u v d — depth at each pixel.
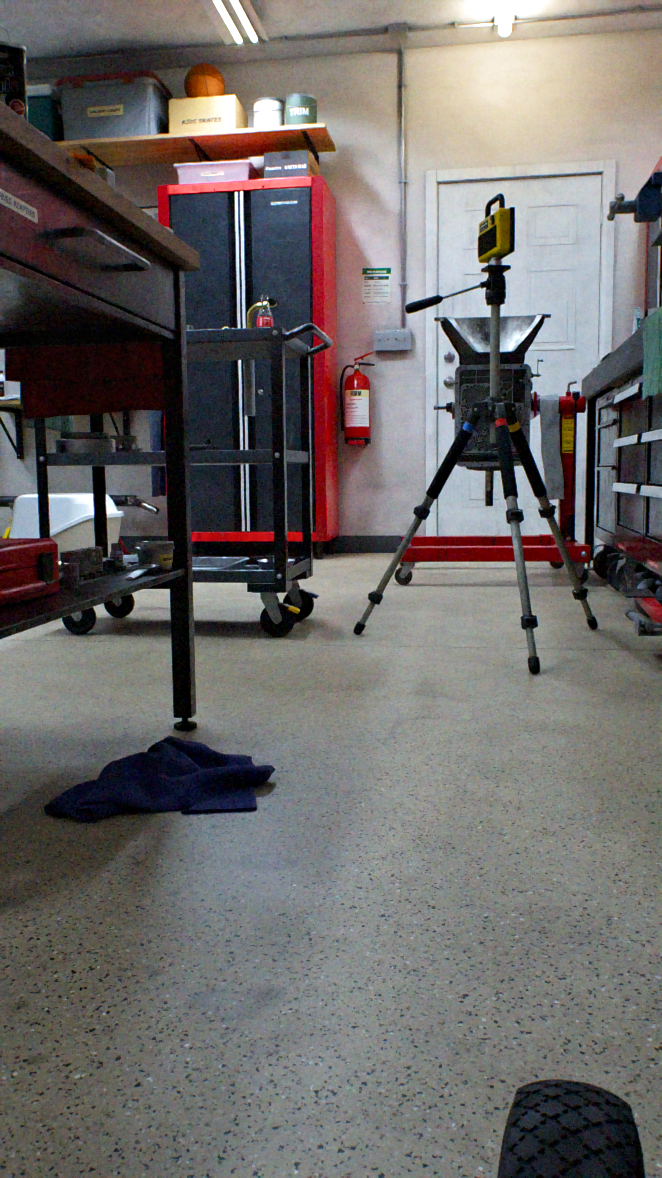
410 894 1.100
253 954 0.967
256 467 5.302
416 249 5.493
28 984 0.916
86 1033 0.834
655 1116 0.718
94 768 1.587
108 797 1.368
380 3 4.850
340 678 2.254
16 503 4.354
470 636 2.801
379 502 5.686
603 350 5.380
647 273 5.206
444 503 5.629
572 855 1.205
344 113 5.472
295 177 5.180
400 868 1.172
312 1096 0.746
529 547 3.989
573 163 5.295
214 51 5.377
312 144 5.305
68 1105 0.739
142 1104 0.739
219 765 1.566
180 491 1.766
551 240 5.375
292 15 4.965
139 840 1.272
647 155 5.247
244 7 4.748
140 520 5.928
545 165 5.319
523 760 1.601
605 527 3.986
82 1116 0.726
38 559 1.353
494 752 1.648
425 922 1.031
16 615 1.200
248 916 1.050
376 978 0.919
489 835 1.274
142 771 1.446
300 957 0.960
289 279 5.159
